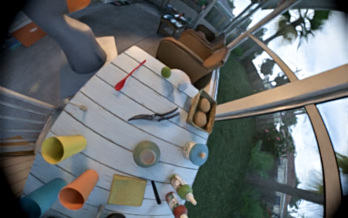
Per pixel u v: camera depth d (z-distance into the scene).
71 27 0.110
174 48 0.793
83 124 0.194
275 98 0.249
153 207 0.214
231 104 0.484
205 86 1.020
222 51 0.858
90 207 0.105
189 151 0.321
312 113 0.115
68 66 0.228
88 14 0.692
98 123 0.221
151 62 0.403
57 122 0.134
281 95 0.227
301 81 0.157
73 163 0.134
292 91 0.186
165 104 0.386
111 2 0.994
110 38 0.387
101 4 0.852
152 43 1.348
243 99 0.417
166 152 0.327
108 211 0.130
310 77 0.125
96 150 0.194
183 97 0.454
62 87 0.205
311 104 0.124
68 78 0.227
